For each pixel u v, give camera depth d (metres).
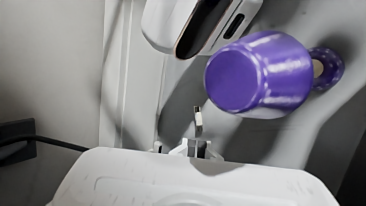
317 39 0.202
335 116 0.200
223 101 0.090
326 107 0.204
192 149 0.220
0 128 0.258
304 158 0.222
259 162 0.257
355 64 0.185
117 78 0.289
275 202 0.146
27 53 0.260
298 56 0.091
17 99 0.268
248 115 0.090
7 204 0.299
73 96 0.318
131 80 0.300
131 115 0.321
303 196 0.149
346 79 0.191
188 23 0.168
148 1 0.181
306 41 0.209
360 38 0.181
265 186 0.157
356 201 0.193
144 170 0.166
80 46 0.303
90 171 0.161
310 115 0.214
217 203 0.126
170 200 0.126
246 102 0.083
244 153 0.270
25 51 0.258
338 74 0.186
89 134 0.359
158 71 0.333
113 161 0.174
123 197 0.139
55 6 0.266
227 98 0.088
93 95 0.342
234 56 0.084
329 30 0.195
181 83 0.331
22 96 0.271
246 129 0.264
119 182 0.156
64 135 0.328
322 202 0.140
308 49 0.202
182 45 0.184
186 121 0.333
